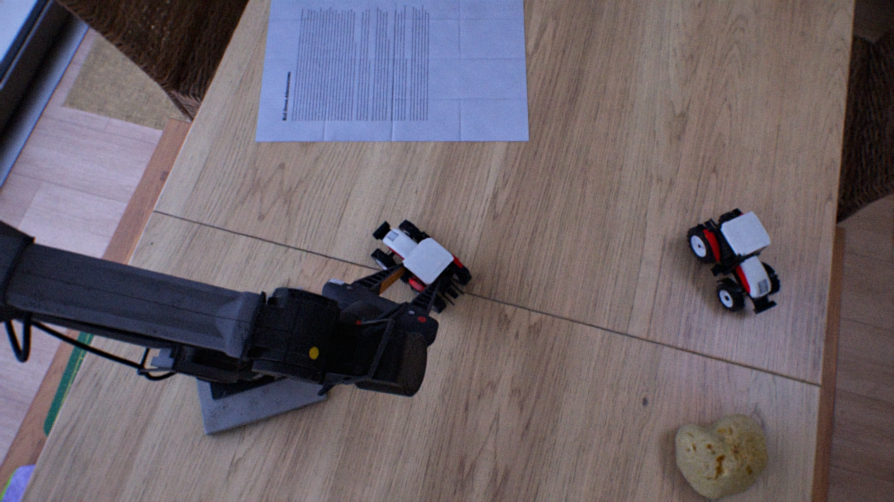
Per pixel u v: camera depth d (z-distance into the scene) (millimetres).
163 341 505
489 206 882
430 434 784
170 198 885
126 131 1749
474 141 915
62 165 1716
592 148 912
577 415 792
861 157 1224
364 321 568
